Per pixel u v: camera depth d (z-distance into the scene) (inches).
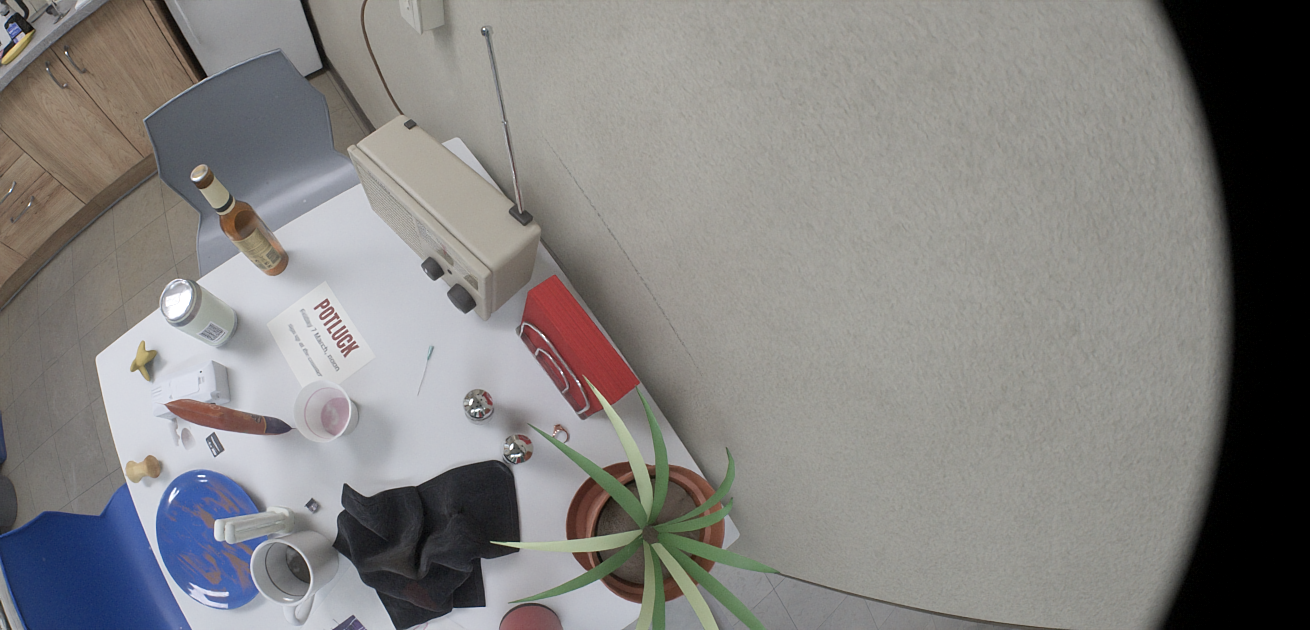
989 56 3.18
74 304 52.17
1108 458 2.35
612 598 18.48
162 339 21.94
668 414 23.07
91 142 44.78
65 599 17.19
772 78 7.91
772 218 10.35
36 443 43.80
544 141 19.51
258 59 27.23
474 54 20.25
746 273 12.43
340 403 21.24
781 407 13.70
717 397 17.56
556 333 18.05
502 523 19.44
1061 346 3.61
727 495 20.85
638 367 23.66
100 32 33.12
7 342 48.88
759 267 11.77
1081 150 2.21
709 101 10.07
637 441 21.16
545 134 19.04
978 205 4.77
